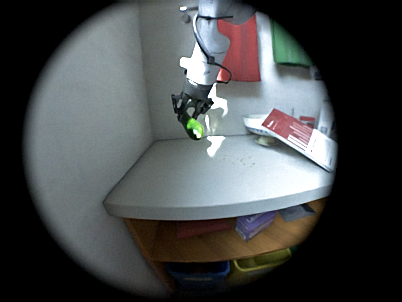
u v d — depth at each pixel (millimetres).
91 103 194
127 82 337
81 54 156
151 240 339
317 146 215
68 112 145
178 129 567
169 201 197
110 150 251
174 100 321
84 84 173
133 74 378
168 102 528
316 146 216
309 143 225
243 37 342
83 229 146
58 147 128
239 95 495
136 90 406
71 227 127
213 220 390
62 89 131
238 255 284
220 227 367
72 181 146
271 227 344
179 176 269
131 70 362
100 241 174
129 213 199
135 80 396
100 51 204
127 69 333
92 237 159
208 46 194
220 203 180
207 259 290
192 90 284
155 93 517
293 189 173
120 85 297
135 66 393
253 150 358
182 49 445
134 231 251
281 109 495
